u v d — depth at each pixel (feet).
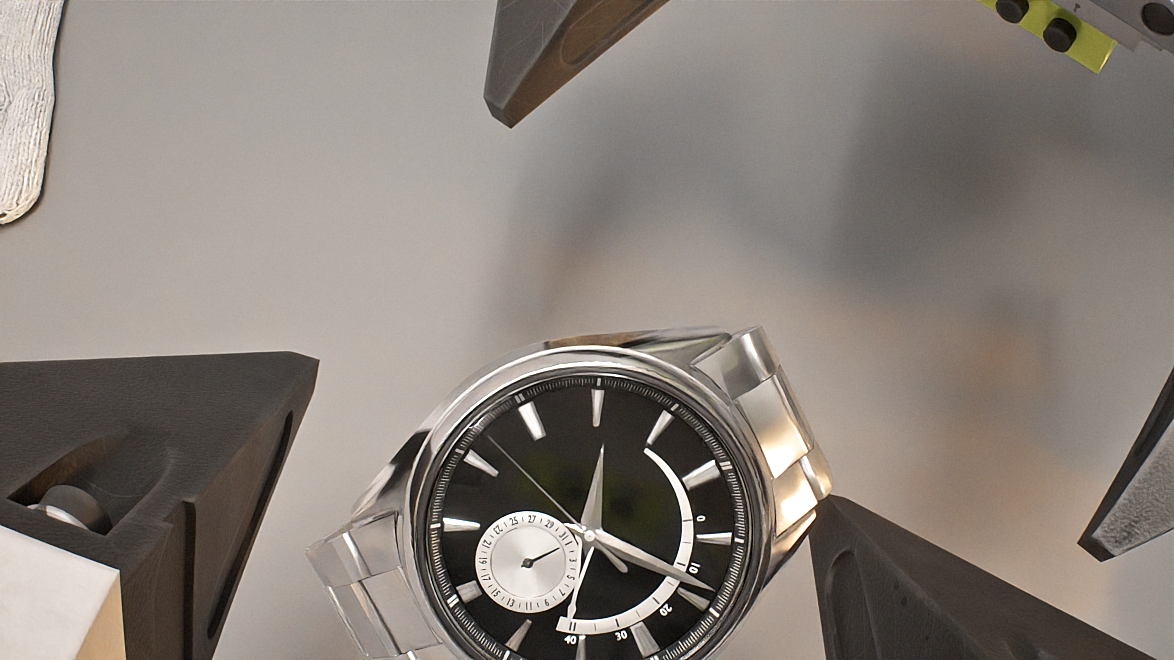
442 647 0.321
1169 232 1.011
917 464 0.840
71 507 0.168
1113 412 0.891
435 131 0.929
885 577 0.315
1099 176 1.029
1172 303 0.965
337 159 0.901
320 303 0.835
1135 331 0.939
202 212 0.859
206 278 0.831
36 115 0.843
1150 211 1.020
